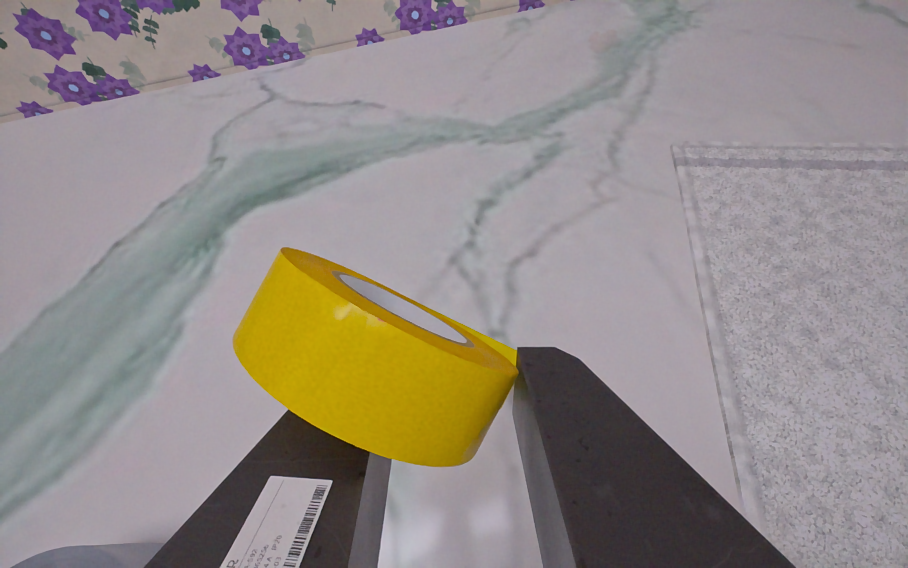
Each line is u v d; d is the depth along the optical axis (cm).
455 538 19.8
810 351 22.7
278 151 39.3
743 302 24.8
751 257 26.5
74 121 46.9
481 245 30.0
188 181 38.2
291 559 5.8
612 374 23.6
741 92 36.8
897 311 23.4
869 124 32.8
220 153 40.2
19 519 22.6
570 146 35.2
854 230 26.8
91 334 29.3
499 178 33.9
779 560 5.7
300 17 45.8
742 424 21.0
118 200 37.7
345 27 47.6
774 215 28.2
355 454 7.4
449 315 27.0
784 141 32.7
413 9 47.5
